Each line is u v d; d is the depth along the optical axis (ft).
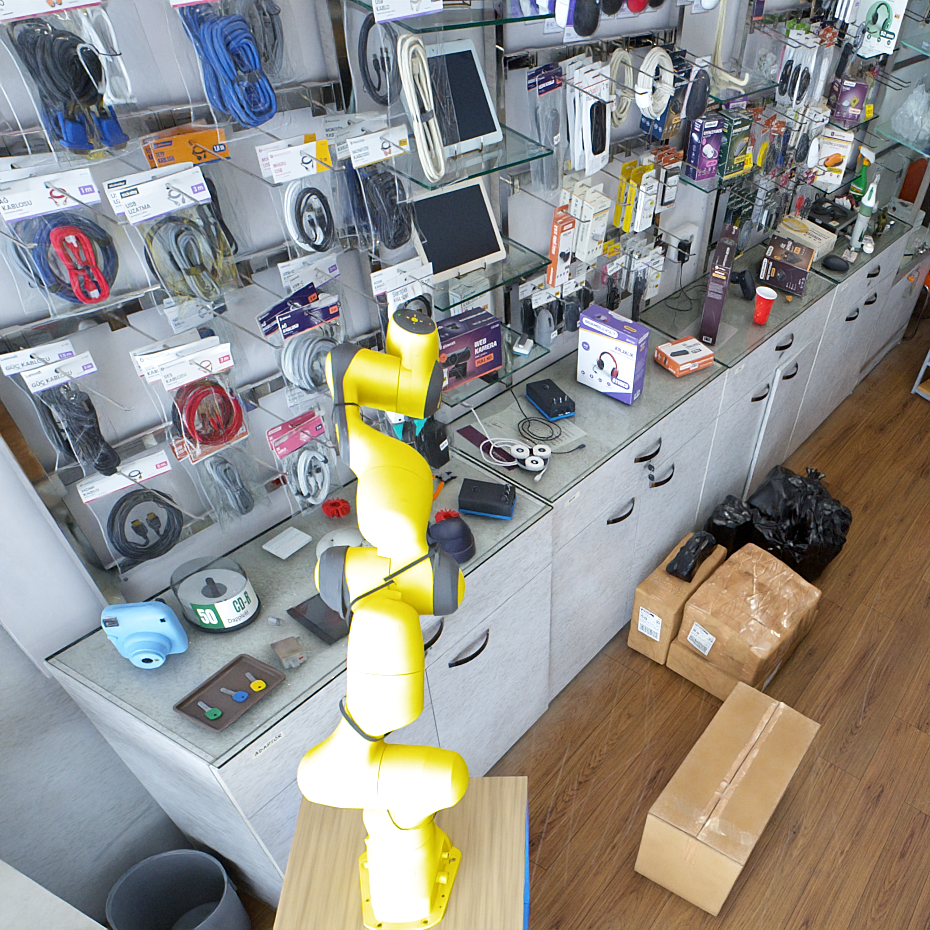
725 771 7.660
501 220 6.191
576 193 6.507
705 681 9.779
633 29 6.564
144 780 5.693
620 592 9.283
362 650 3.780
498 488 6.320
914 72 12.671
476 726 7.476
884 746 10.181
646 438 7.686
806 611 9.657
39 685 4.889
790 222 10.993
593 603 8.680
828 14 9.149
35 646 4.672
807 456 13.649
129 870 6.081
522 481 6.701
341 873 4.829
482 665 6.930
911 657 11.324
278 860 5.611
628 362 7.384
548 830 8.238
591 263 7.349
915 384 15.857
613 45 6.347
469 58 5.052
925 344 17.526
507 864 5.144
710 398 8.678
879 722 10.406
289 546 5.558
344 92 4.532
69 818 5.609
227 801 4.947
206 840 6.220
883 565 12.414
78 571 4.673
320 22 4.289
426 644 5.731
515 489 6.423
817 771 9.648
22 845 5.373
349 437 4.014
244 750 4.681
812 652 10.843
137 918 6.277
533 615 7.348
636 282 7.678
